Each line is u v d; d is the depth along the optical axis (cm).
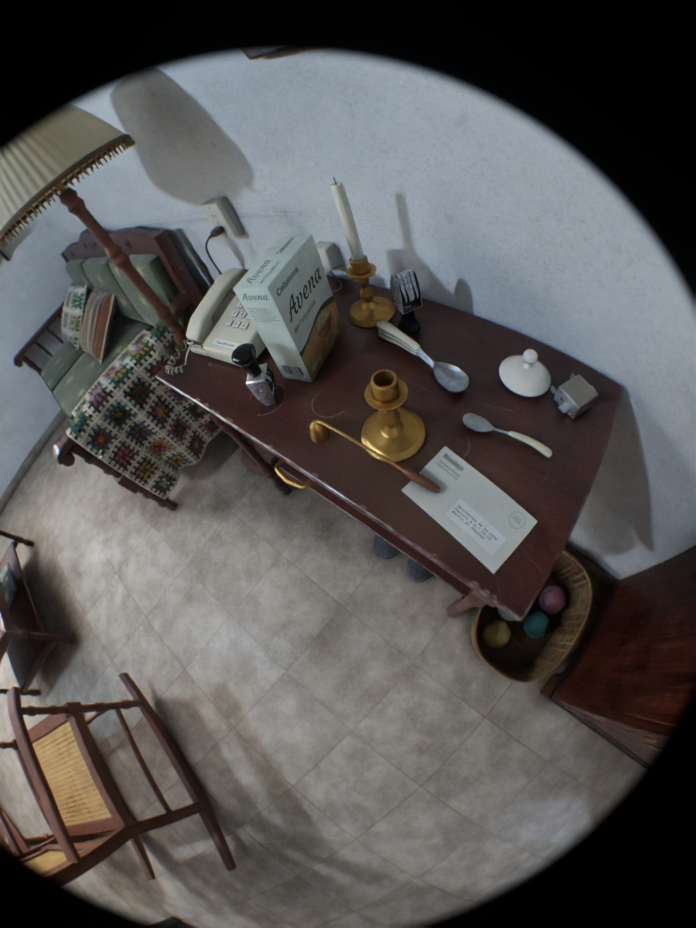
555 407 40.1
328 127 33.3
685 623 30.6
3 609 121.4
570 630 74.6
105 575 155.5
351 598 113.0
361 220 49.7
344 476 48.0
